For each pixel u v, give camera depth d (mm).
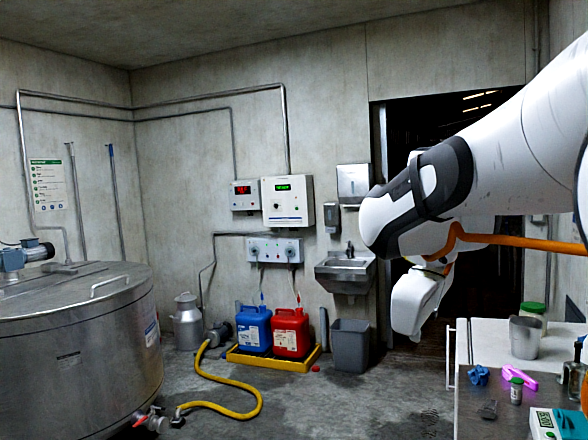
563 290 2292
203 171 3664
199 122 3606
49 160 3053
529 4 2535
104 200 3561
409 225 410
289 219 3220
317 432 2373
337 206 3181
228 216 3632
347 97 3077
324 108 3157
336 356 3087
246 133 3445
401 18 2846
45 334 1778
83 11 2417
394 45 2892
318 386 2904
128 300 2114
